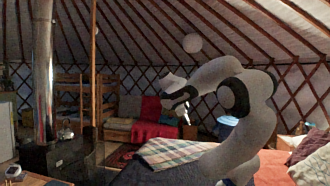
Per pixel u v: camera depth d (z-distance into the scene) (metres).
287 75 2.568
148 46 4.074
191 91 0.723
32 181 1.364
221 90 0.541
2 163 2.396
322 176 0.915
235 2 1.988
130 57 4.720
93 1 2.389
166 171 1.316
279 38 2.199
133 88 5.020
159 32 3.494
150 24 3.341
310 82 2.171
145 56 4.473
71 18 3.422
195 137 3.519
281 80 2.613
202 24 2.791
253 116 0.541
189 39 2.794
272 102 2.782
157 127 3.294
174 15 2.866
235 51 3.140
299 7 1.512
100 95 3.584
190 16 2.727
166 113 3.531
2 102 2.481
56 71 4.821
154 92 4.843
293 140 1.724
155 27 3.379
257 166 0.707
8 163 2.423
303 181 0.991
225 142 0.674
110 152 3.091
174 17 2.913
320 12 1.387
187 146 1.768
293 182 1.164
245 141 0.575
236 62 0.609
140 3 2.816
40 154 1.613
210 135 3.965
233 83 0.517
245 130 0.565
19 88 4.421
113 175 2.366
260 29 2.192
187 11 2.639
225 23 2.437
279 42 2.299
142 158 1.491
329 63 1.929
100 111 3.612
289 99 2.477
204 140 3.810
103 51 4.539
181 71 4.443
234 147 0.619
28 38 3.759
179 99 0.794
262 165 1.439
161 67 4.716
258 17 2.032
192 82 0.721
